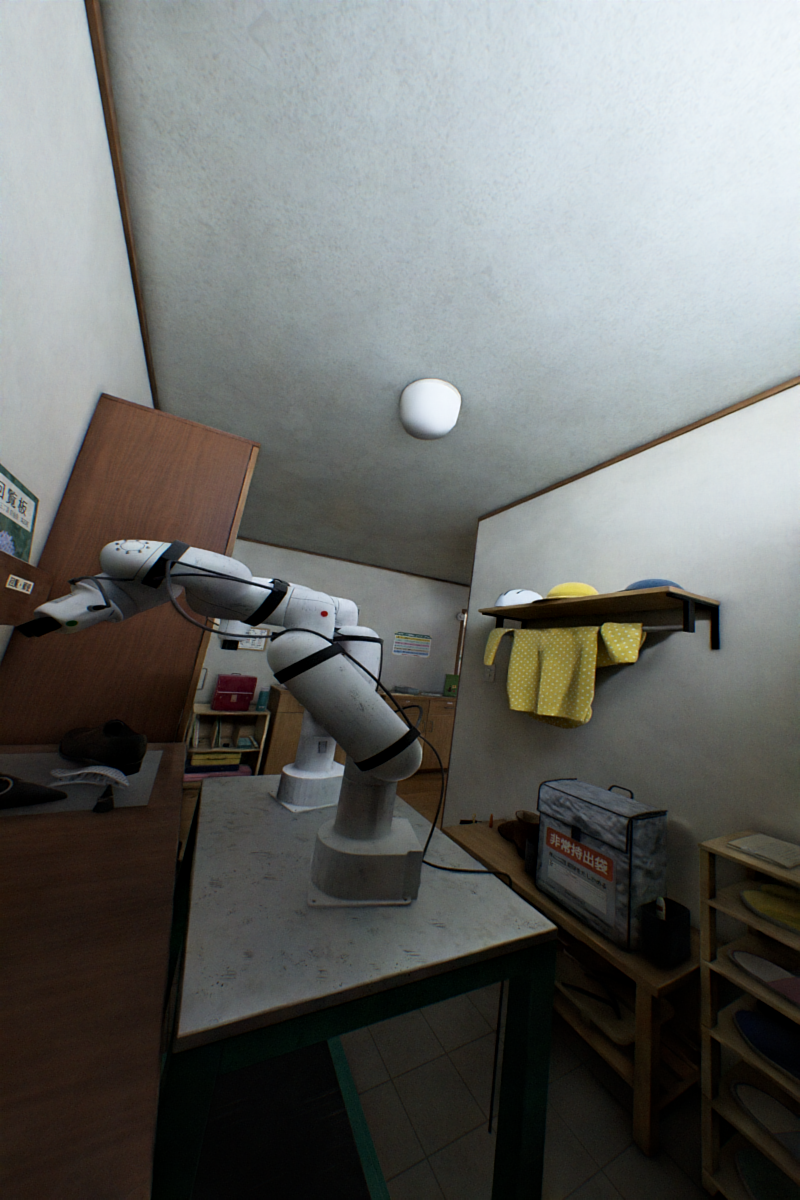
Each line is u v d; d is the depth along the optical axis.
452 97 0.661
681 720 1.236
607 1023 0.975
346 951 0.397
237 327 1.175
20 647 0.889
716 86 0.623
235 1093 0.653
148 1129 0.205
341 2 0.575
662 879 1.032
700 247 0.852
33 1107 0.210
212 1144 0.583
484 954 0.418
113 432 1.022
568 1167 0.788
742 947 0.904
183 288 1.062
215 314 1.136
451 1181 0.750
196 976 0.352
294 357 1.274
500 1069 0.969
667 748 1.252
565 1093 0.927
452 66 0.627
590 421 1.461
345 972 0.371
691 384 1.239
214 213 0.871
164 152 0.770
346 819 0.518
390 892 0.482
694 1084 0.975
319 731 0.803
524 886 1.215
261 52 0.630
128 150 0.772
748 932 0.965
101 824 0.530
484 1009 1.136
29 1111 0.208
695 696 1.218
